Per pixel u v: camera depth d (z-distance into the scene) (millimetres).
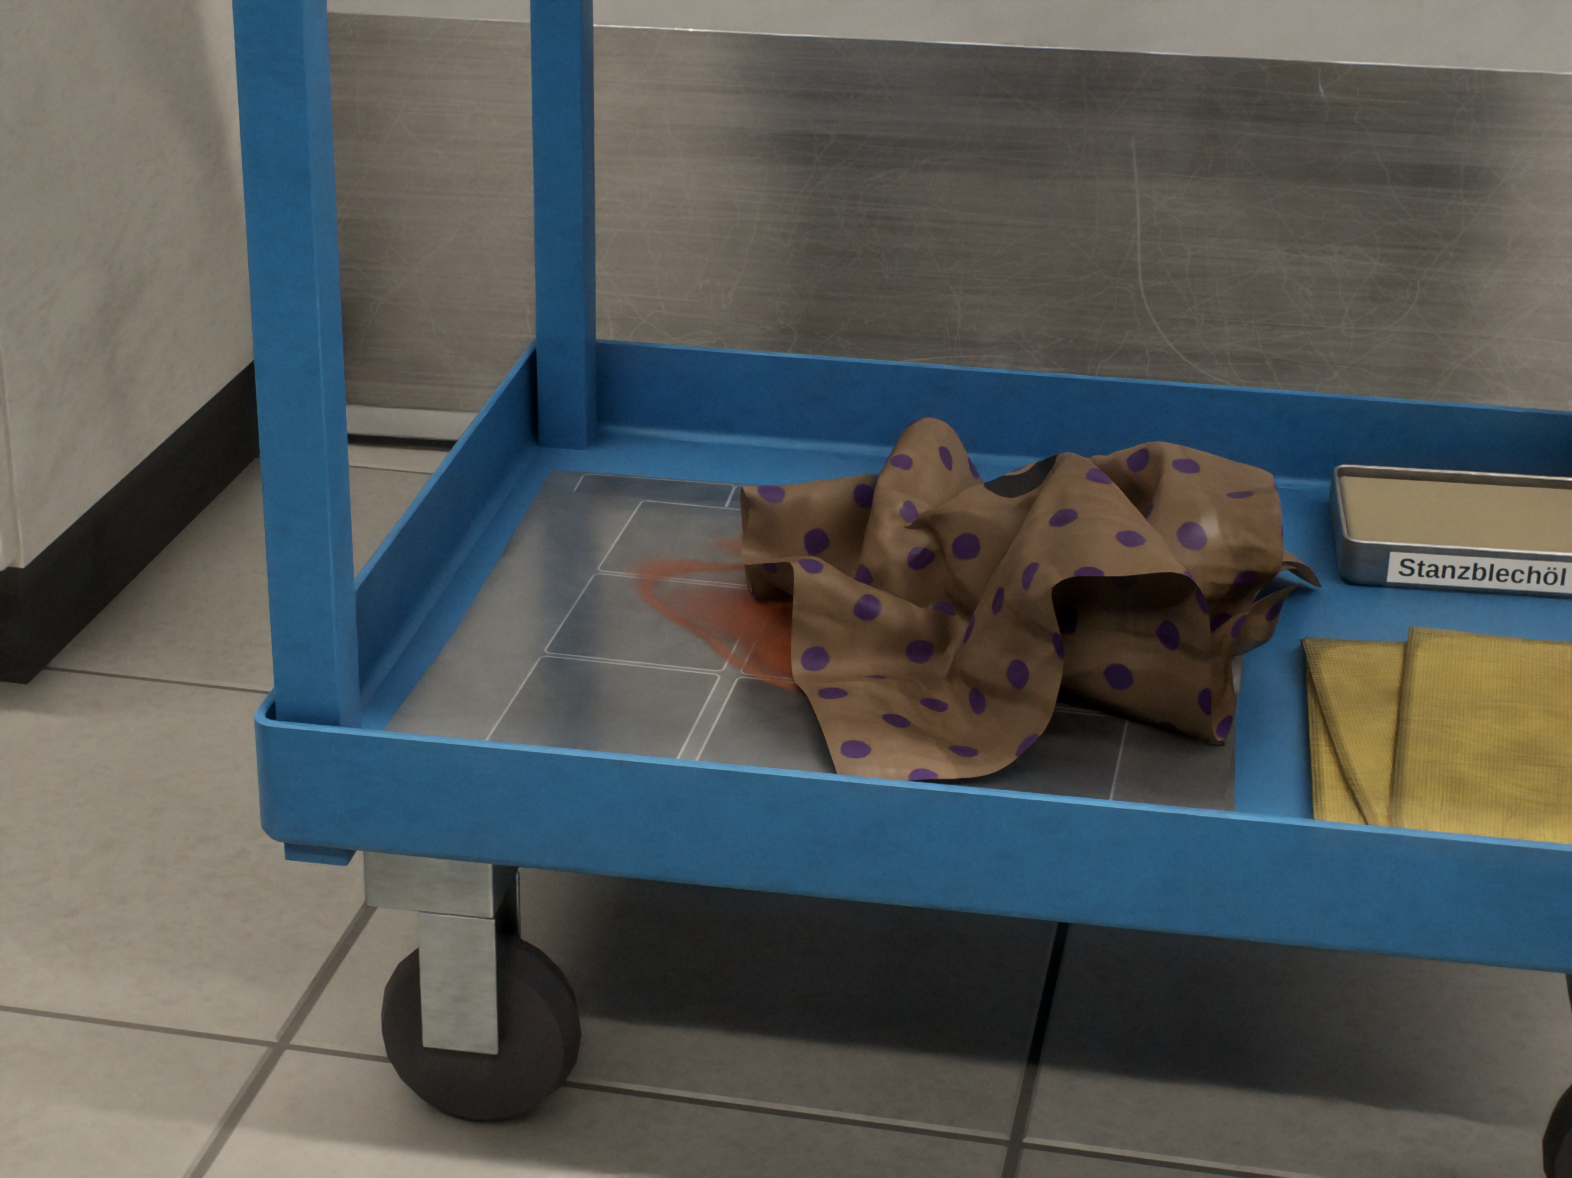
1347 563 1237
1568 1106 1031
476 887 1052
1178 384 1335
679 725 1103
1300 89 1584
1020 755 1086
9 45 1315
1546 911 950
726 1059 1153
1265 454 1341
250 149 926
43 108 1356
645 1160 1090
